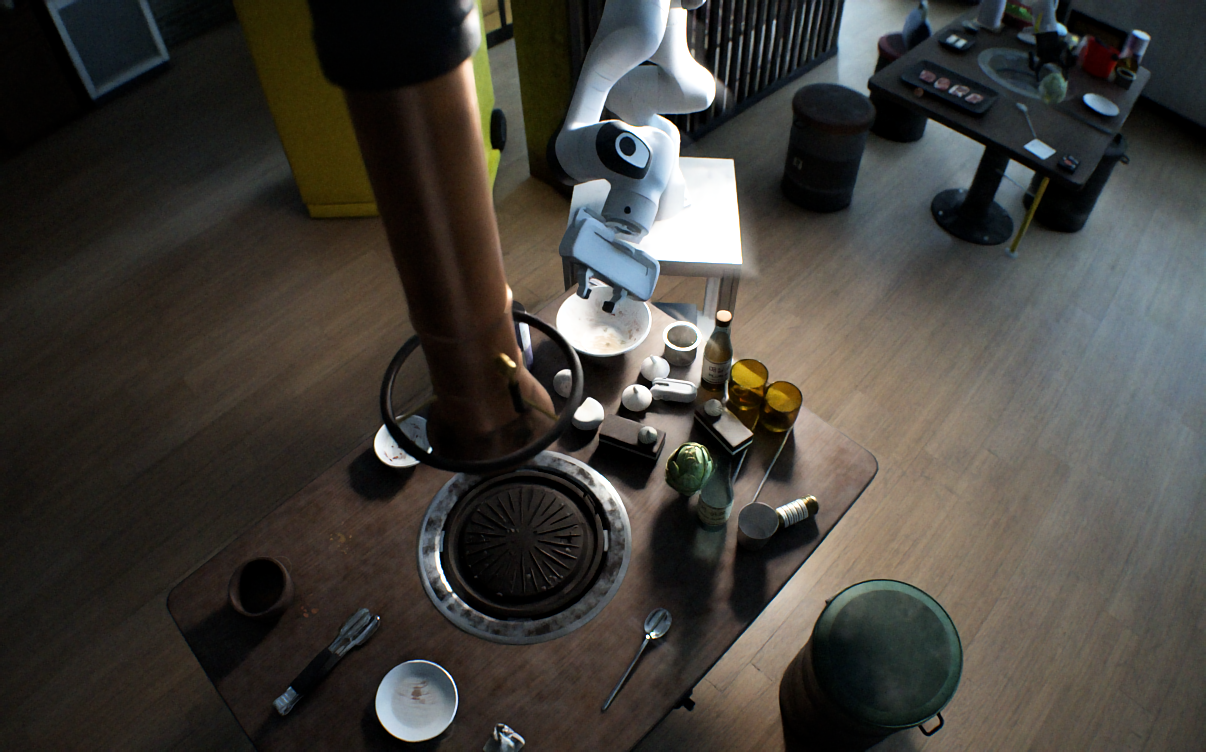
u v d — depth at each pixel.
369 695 1.133
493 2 3.774
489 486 1.383
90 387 2.504
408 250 0.684
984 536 2.013
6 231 3.202
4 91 3.415
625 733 1.088
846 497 1.336
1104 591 1.864
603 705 1.114
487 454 0.927
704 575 1.254
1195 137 3.390
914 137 3.255
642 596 1.235
